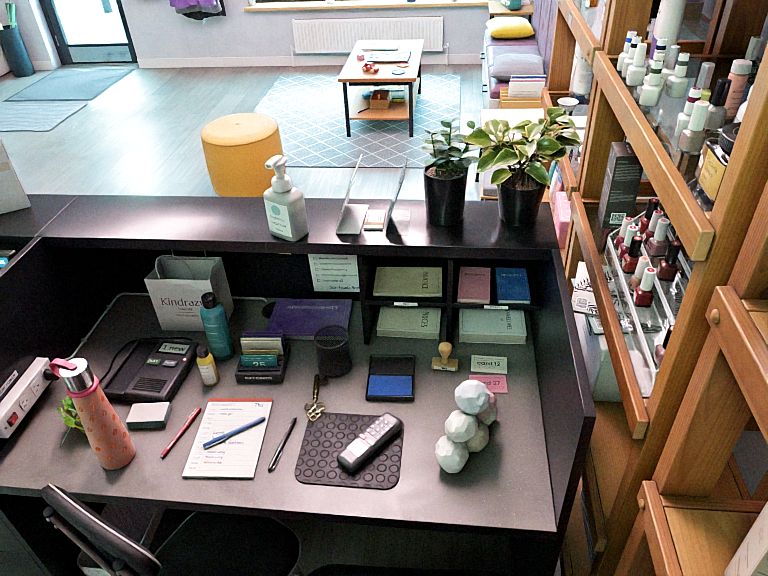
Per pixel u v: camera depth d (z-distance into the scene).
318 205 1.448
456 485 1.165
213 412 1.334
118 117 4.925
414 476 1.186
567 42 2.025
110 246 1.387
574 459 0.961
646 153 0.942
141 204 1.495
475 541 1.846
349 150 4.173
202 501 1.162
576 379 0.963
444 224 1.343
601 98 1.354
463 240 1.295
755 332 0.578
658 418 0.924
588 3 1.621
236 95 5.213
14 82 5.846
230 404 1.351
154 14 5.678
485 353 1.454
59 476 1.223
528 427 1.269
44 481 1.215
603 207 1.386
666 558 0.762
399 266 1.518
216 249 1.357
